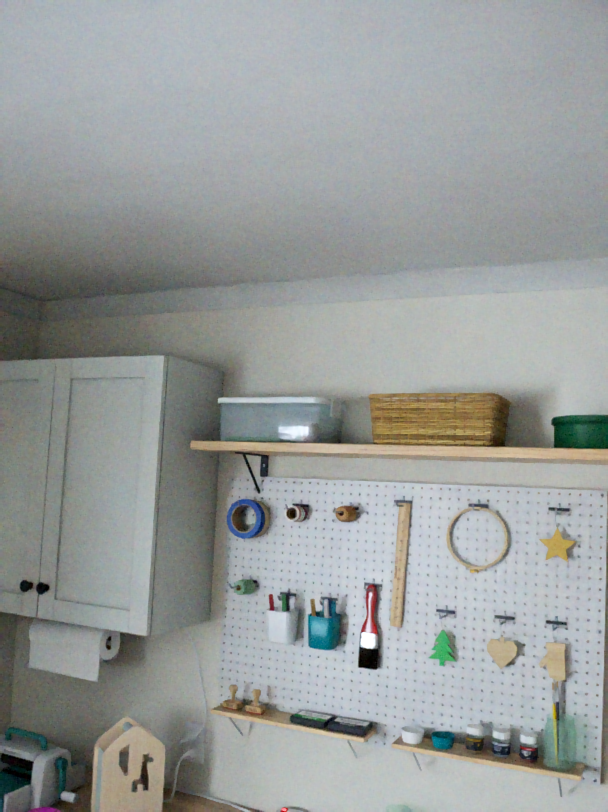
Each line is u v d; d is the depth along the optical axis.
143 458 2.106
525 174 1.441
